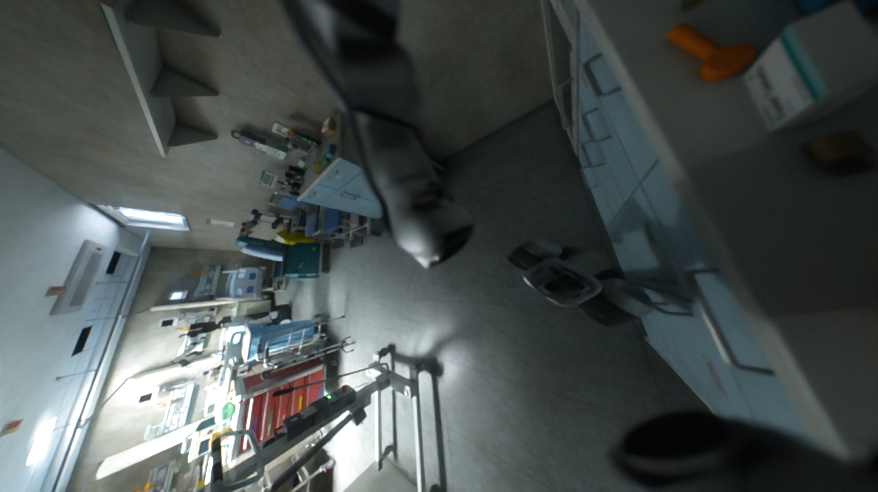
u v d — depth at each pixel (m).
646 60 0.258
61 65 0.856
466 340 1.309
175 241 4.044
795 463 0.065
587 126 0.485
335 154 1.088
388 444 1.639
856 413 0.145
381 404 1.778
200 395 4.403
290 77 0.963
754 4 0.206
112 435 3.548
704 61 0.215
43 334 1.988
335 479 2.079
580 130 0.728
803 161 0.175
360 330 2.216
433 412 1.393
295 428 0.972
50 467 2.941
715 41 0.220
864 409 0.144
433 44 0.861
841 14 0.145
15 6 0.676
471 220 0.195
